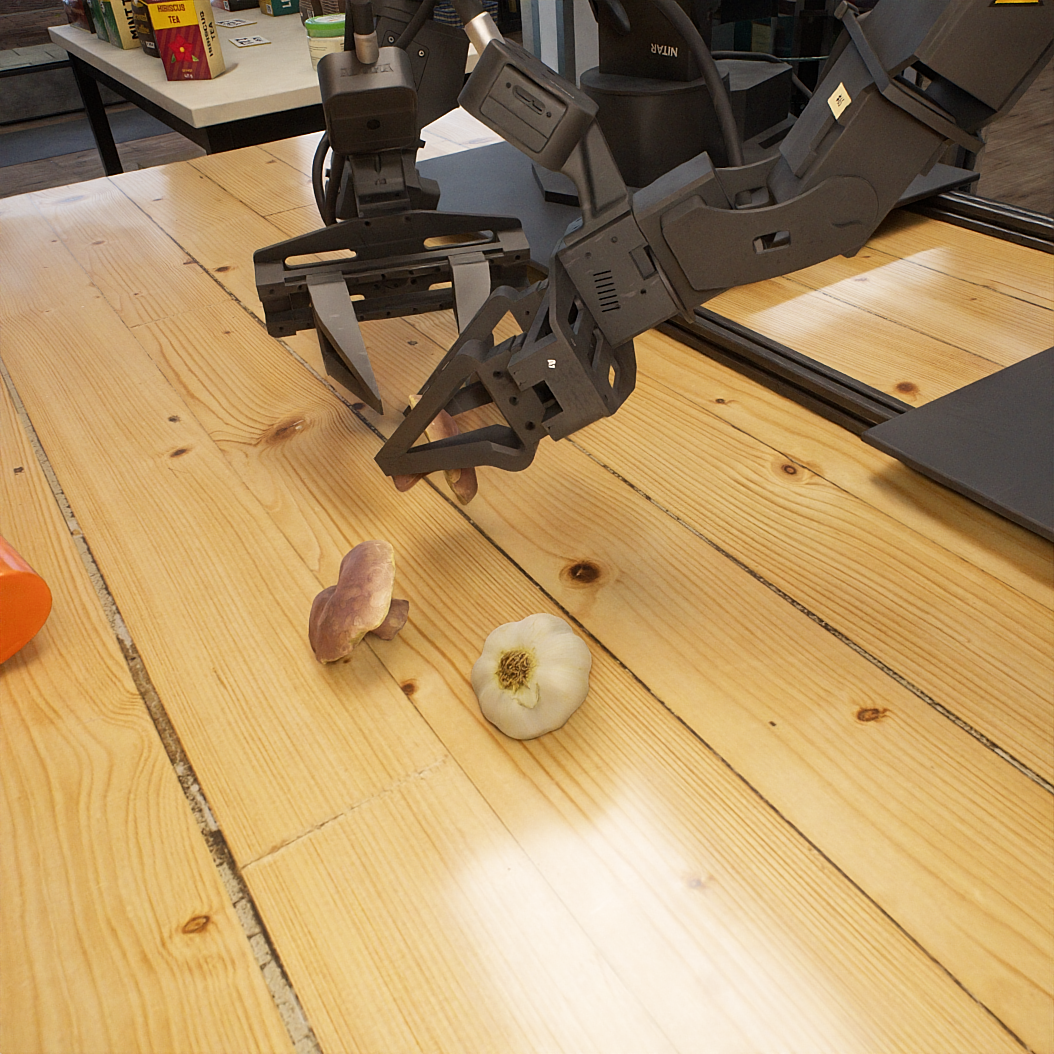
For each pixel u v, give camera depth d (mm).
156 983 316
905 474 518
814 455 538
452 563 482
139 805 374
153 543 512
